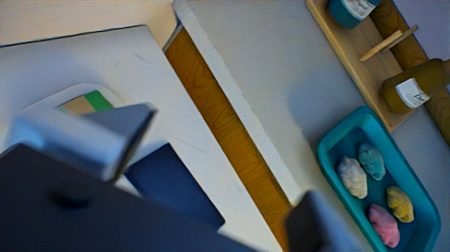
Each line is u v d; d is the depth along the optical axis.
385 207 0.704
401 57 0.998
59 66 0.509
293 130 0.632
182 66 0.738
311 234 0.121
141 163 0.520
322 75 0.753
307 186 0.600
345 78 0.804
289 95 0.662
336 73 0.789
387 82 0.806
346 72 0.816
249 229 0.599
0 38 0.461
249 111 0.594
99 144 0.078
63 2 0.465
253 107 0.593
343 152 0.689
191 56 0.710
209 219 0.554
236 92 0.596
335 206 0.623
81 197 0.060
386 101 0.802
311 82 0.719
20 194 0.056
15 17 0.442
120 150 0.083
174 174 0.547
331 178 0.591
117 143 0.082
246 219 0.603
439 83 0.735
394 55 1.007
